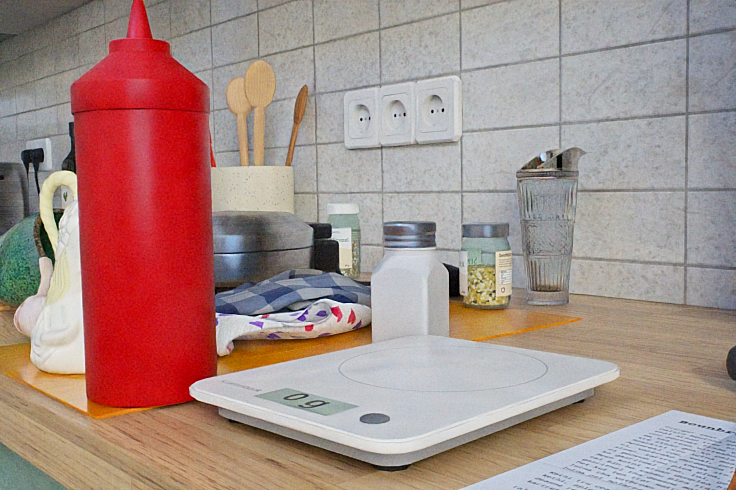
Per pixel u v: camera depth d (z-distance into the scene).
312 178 1.277
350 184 1.209
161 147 0.460
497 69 0.988
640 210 0.857
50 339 0.549
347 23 1.191
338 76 1.214
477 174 1.023
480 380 0.442
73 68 1.953
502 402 0.397
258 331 0.608
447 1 1.042
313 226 1.052
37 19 2.037
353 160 1.200
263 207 1.185
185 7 1.539
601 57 0.881
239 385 0.441
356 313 0.682
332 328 0.654
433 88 1.056
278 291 0.734
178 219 0.467
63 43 1.990
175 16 1.569
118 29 1.758
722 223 0.792
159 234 0.462
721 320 0.733
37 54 2.124
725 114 0.784
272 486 0.346
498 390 0.420
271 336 0.659
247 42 1.390
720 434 0.405
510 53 0.972
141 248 0.459
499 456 0.379
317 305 0.665
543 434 0.411
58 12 1.962
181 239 0.469
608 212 0.886
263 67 1.147
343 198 1.223
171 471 0.367
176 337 0.470
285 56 1.310
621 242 0.876
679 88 0.817
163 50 0.481
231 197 1.183
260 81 1.153
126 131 0.454
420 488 0.341
